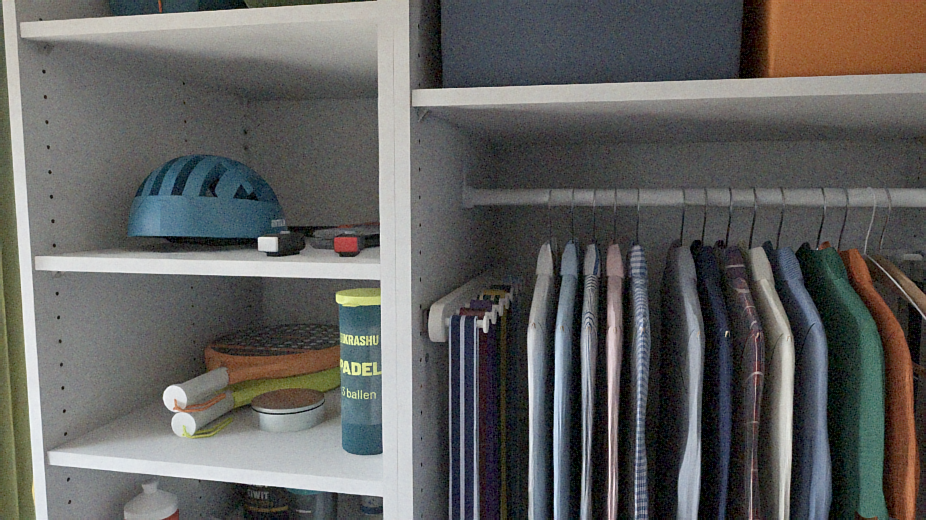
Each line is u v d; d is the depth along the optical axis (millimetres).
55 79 862
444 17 729
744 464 770
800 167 1160
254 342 1155
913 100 670
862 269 819
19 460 1443
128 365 1006
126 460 836
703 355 732
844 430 766
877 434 681
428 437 820
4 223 1393
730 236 1195
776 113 776
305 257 820
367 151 1317
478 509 799
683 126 922
